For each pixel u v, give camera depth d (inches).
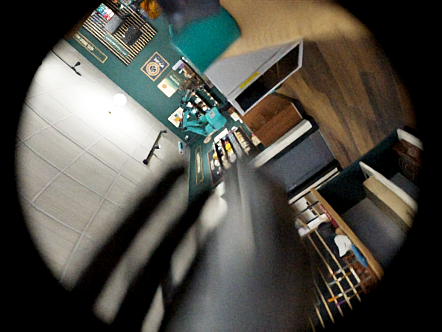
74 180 80.98
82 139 102.69
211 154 180.25
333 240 53.38
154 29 173.98
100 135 118.97
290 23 5.87
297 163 131.00
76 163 88.29
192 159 211.89
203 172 167.24
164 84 204.92
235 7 8.24
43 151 75.58
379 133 57.74
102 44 173.02
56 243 56.39
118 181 104.73
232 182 2.42
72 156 88.85
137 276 2.99
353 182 48.90
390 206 35.18
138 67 191.90
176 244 3.51
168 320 2.82
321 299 43.75
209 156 180.40
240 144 151.42
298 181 139.64
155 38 179.29
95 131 117.33
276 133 119.08
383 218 45.92
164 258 3.33
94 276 2.45
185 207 3.90
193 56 10.24
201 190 3.99
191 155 224.21
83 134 106.04
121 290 2.80
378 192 38.99
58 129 91.58
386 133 53.72
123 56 183.04
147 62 189.98
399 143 41.31
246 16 8.18
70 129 99.41
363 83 47.11
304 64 69.16
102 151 110.52
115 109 159.17
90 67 173.41
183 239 3.63
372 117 55.17
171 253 3.41
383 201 37.03
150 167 141.59
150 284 2.96
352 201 53.35
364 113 57.92
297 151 125.56
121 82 197.24
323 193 49.33
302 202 148.66
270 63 57.44
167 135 215.34
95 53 176.51
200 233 4.31
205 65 11.05
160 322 2.80
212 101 222.38
